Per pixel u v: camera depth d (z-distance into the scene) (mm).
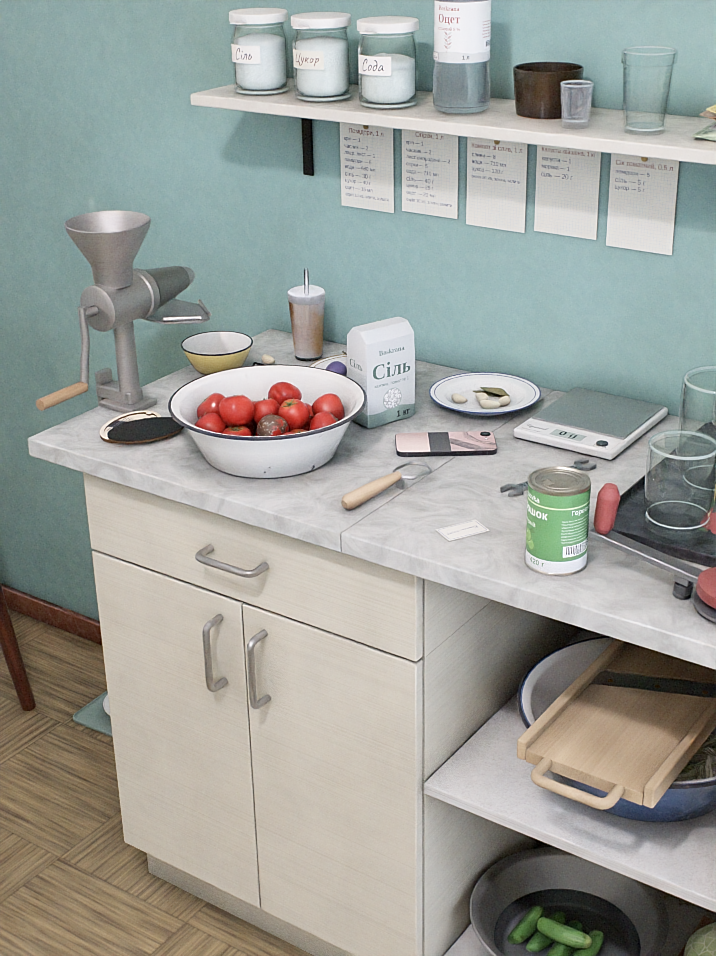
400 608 1822
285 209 2425
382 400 2095
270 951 2292
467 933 2169
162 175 2561
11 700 2971
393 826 1983
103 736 2846
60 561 3163
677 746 1771
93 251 2043
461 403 2177
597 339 2165
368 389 2075
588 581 1670
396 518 1831
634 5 1942
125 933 2336
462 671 1961
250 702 2003
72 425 2139
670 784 1743
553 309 2191
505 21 2062
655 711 1862
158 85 2489
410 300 2343
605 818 1858
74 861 2502
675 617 1591
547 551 1672
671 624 1577
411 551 1747
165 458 2020
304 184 2382
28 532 3193
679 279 2051
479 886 2138
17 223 2835
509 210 2168
